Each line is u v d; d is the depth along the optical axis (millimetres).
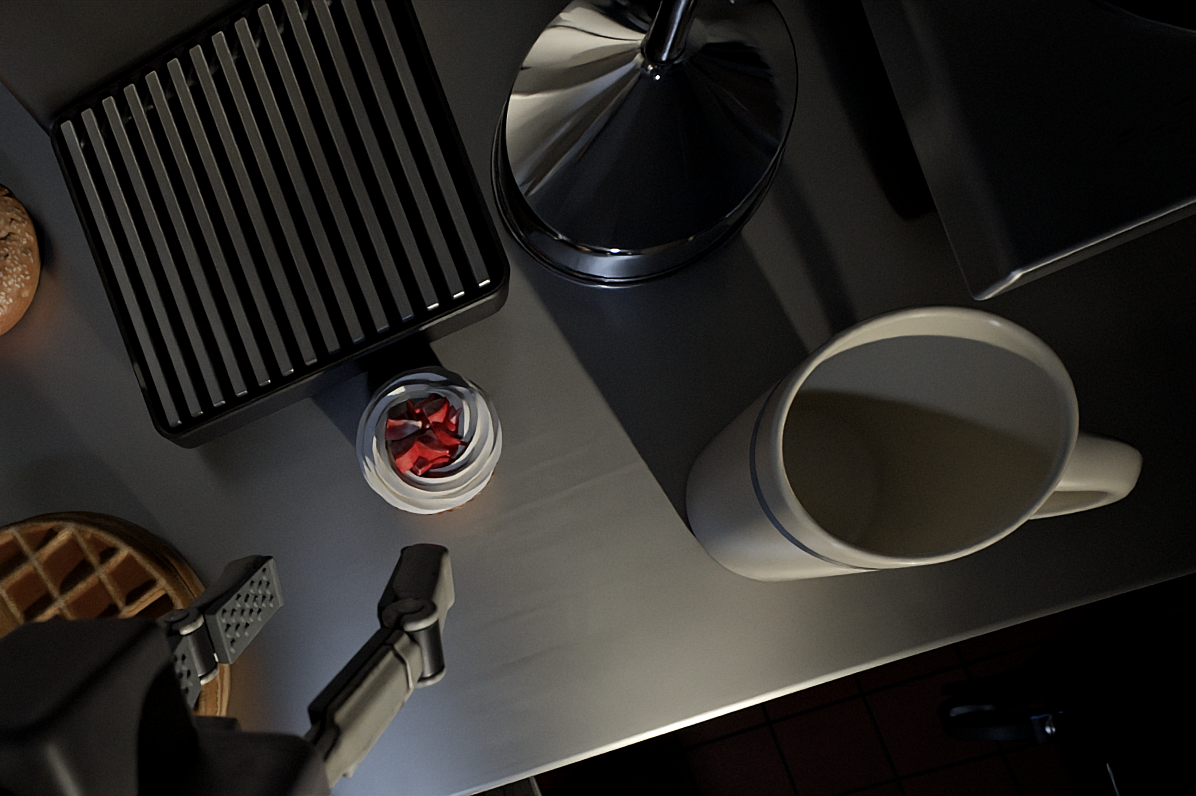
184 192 337
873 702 1101
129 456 364
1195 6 246
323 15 301
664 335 312
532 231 309
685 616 314
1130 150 252
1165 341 279
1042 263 258
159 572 321
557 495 324
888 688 1097
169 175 339
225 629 164
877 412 271
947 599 294
